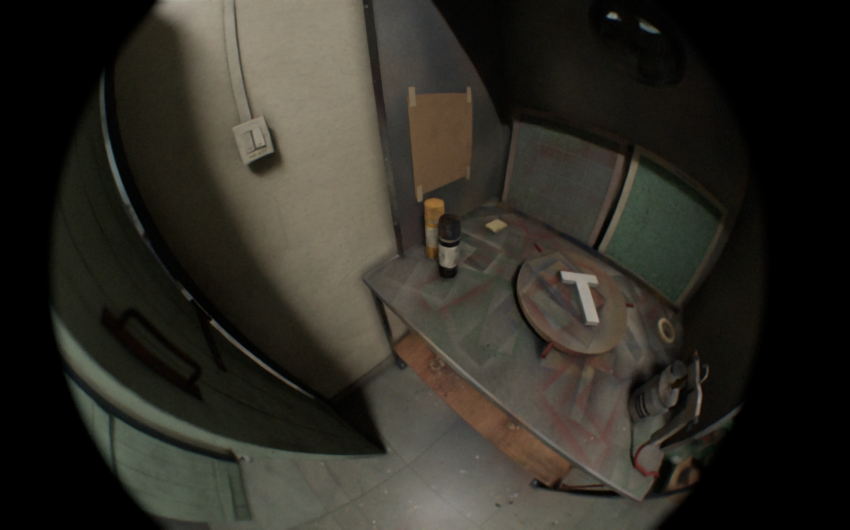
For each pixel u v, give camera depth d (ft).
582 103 1.712
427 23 1.289
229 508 1.213
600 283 1.877
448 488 2.413
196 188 1.011
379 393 3.865
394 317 3.534
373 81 1.434
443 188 2.681
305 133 1.399
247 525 1.266
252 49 0.747
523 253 2.585
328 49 1.089
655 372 1.104
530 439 2.374
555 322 1.664
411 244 2.805
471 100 2.183
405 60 1.452
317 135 1.471
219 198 1.178
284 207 1.593
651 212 1.536
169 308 0.774
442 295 2.245
